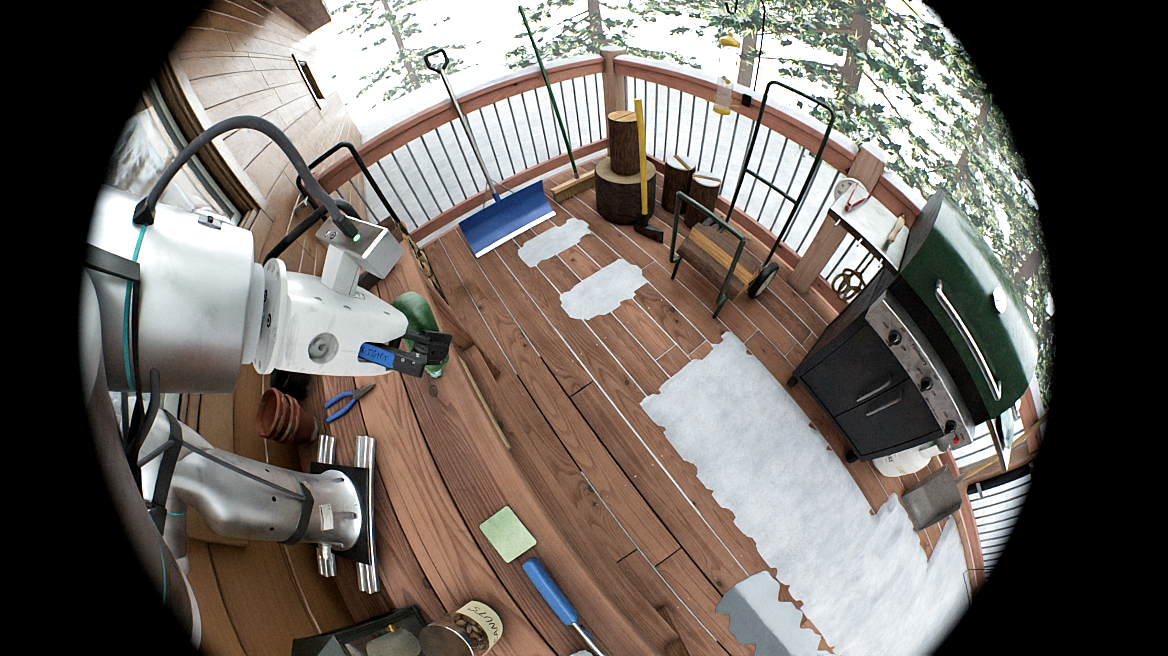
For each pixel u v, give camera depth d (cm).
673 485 109.5
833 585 63.9
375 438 48.1
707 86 113.2
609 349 144.1
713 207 158.4
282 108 101.4
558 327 153.8
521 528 38.1
